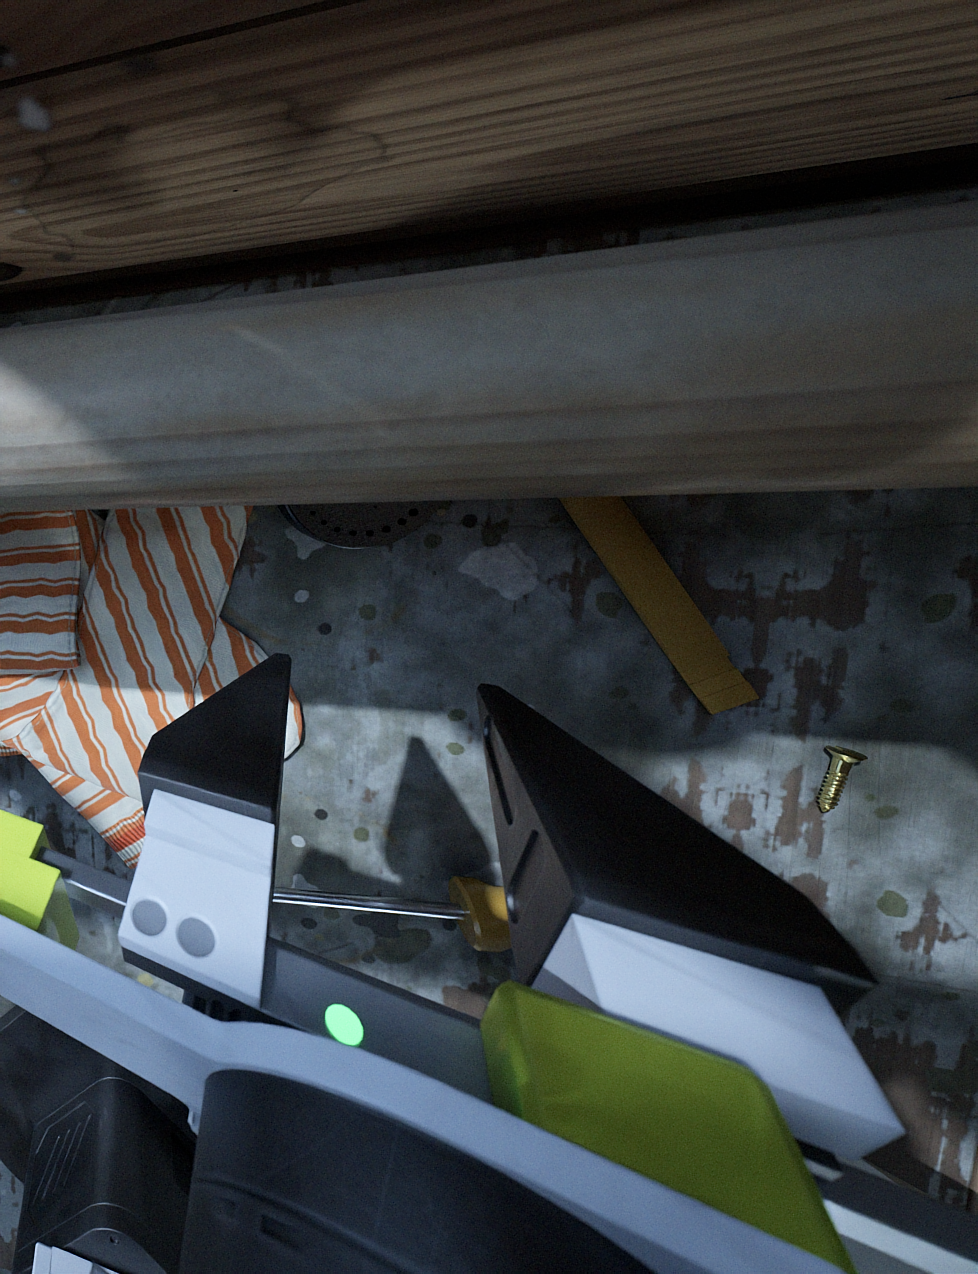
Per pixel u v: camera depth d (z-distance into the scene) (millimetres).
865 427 70
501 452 81
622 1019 69
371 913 243
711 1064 61
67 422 94
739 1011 67
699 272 72
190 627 240
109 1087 271
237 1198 66
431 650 224
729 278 71
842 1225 65
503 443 80
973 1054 196
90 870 117
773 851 203
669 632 200
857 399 68
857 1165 171
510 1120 60
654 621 201
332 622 232
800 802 199
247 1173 67
